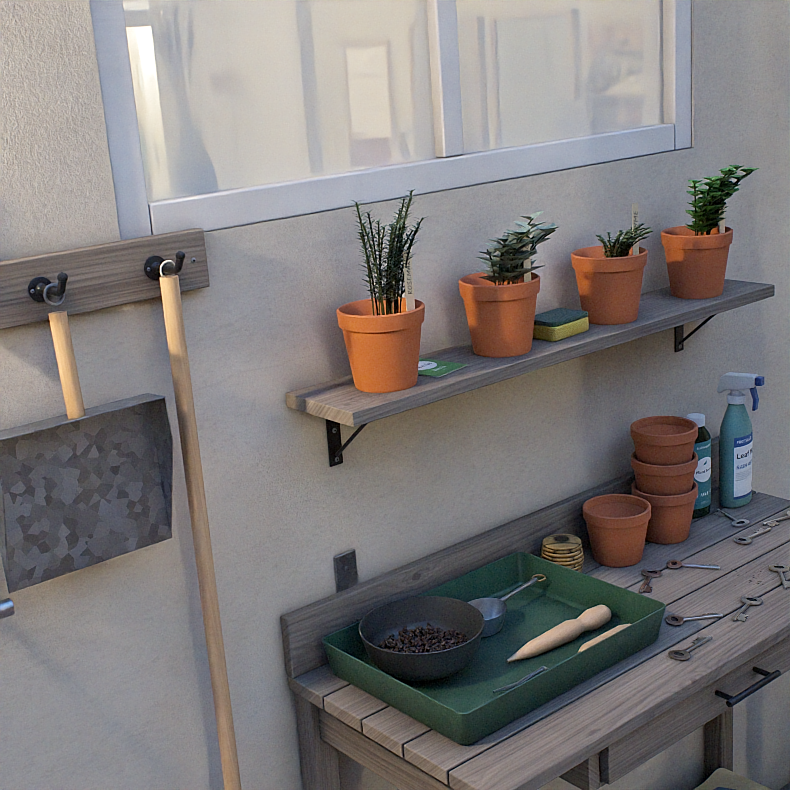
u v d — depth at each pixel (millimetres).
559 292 2137
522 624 1982
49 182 1509
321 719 1871
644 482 2231
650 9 2210
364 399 1731
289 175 1771
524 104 2048
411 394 1740
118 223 1583
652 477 2213
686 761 2654
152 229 1617
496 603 1997
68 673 1643
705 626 1946
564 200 2106
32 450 1508
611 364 2262
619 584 2108
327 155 1808
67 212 1531
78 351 1572
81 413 1502
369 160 1860
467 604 1898
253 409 1763
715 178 2102
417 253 1912
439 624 1928
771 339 2586
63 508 1540
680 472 2198
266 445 1789
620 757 1752
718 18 2289
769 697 2833
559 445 2207
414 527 2010
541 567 2088
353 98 1821
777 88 2446
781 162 2499
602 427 2276
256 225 1713
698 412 2463
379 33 1831
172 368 1604
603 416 2273
